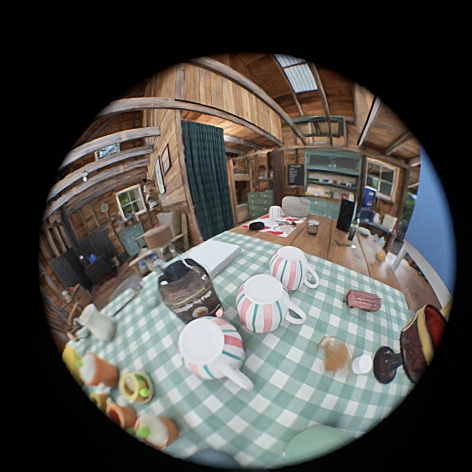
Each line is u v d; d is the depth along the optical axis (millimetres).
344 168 1174
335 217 1731
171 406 57
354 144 863
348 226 486
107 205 1327
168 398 68
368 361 70
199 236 1292
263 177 2723
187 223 1236
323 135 1039
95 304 841
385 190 1115
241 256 388
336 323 164
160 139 688
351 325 149
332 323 167
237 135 1433
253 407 74
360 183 1303
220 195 1296
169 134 560
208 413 62
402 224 1589
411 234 220
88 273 900
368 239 446
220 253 365
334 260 327
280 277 240
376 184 35944
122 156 590
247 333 182
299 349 144
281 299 157
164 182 1174
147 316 201
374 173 1684
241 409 72
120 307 201
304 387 89
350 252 356
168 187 1151
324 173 1654
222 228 1535
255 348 157
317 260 334
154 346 144
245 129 1212
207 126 677
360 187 1352
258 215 2990
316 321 180
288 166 2062
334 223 661
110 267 1447
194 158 830
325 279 264
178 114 383
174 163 779
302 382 96
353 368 81
